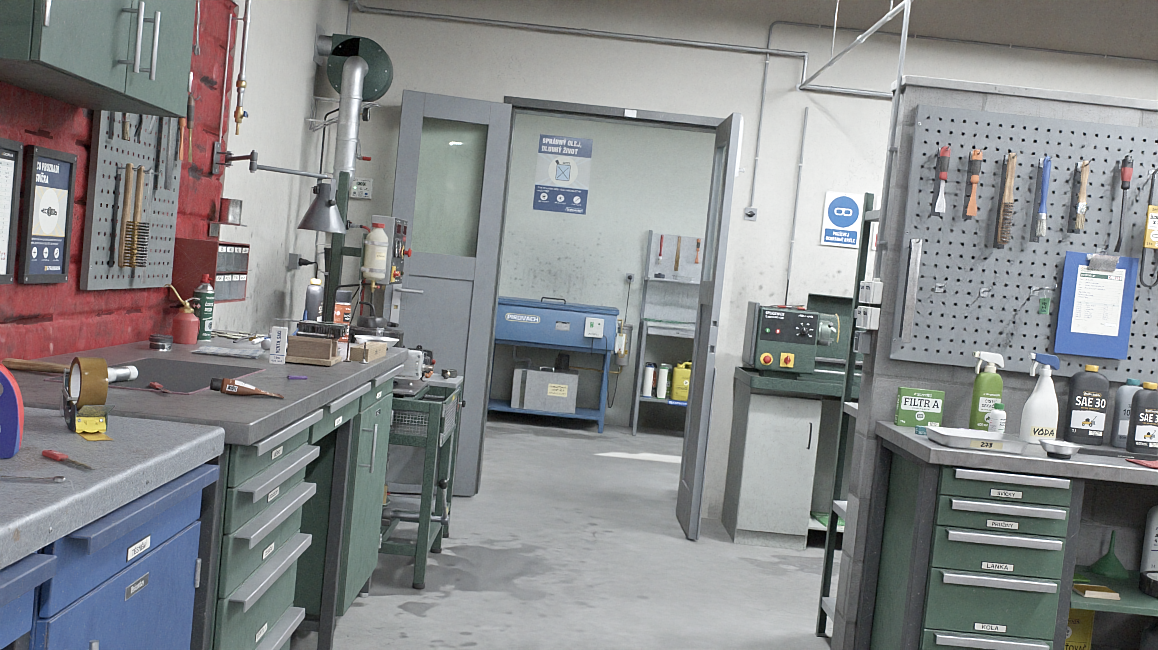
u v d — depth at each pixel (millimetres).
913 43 5975
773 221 6013
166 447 1804
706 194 9391
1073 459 3142
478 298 5922
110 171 3055
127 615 1689
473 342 5932
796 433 5510
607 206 9386
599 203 9384
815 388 5446
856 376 5634
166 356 3068
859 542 3673
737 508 5547
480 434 6053
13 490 1423
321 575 3478
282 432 2355
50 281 2782
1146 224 3543
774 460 5515
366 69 5213
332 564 3435
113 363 2798
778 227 6015
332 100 5331
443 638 3748
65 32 2198
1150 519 3557
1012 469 3088
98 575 1569
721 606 4446
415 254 5824
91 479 1526
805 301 6036
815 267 6028
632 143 9363
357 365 3334
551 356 9442
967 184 3596
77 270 2982
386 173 5976
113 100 2637
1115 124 3615
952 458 3084
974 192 3559
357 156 5169
